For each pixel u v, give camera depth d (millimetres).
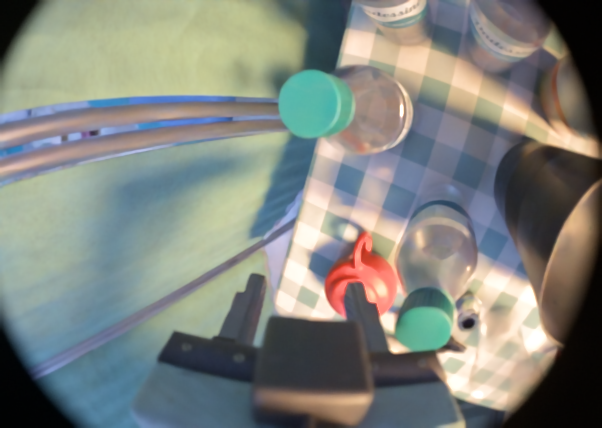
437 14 229
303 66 476
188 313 724
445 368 313
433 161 279
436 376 80
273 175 604
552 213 91
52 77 145
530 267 108
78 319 357
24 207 160
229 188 486
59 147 163
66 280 274
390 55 273
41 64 134
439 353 303
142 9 207
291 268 413
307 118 123
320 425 60
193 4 261
